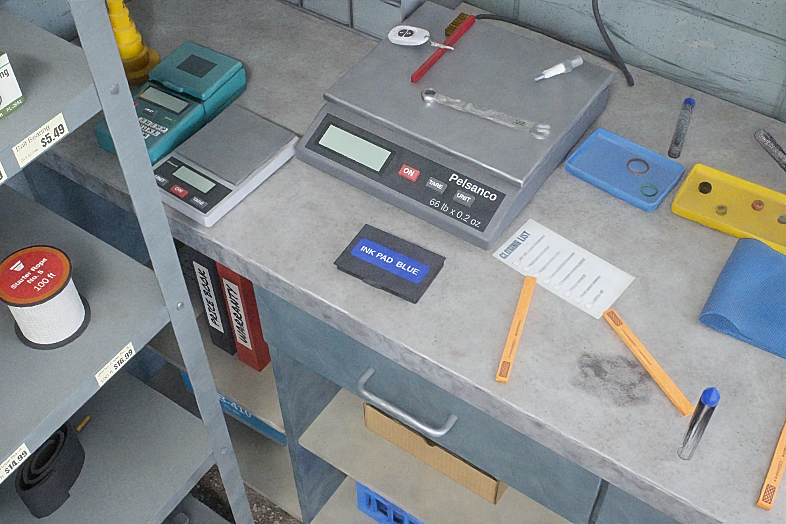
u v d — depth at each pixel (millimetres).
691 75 1323
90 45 857
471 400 1039
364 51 1398
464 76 1246
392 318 1076
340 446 1534
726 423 981
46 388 1069
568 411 993
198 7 1477
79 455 1391
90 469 1403
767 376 1017
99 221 1632
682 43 1298
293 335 1231
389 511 1703
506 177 1127
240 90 1325
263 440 1884
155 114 1249
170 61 1302
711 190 1196
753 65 1257
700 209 1174
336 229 1167
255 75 1365
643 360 1025
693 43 1288
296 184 1219
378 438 1542
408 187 1166
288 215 1183
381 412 1488
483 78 1243
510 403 1001
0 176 839
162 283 1114
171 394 1957
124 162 965
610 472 968
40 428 1044
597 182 1198
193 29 1440
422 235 1158
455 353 1043
